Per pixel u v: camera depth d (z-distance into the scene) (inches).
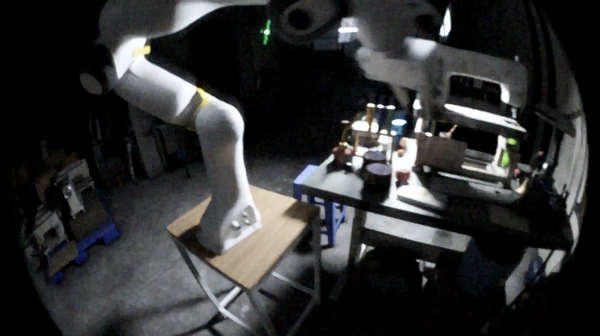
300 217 27.35
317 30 9.32
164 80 16.12
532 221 15.09
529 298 19.43
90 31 114.43
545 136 38.16
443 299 25.18
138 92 14.90
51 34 61.24
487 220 18.12
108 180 93.88
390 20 8.64
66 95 115.39
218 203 23.62
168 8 8.51
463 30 191.47
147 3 7.58
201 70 224.69
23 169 48.04
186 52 102.66
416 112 27.17
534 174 19.98
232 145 19.18
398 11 8.34
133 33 8.99
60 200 51.39
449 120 24.73
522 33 44.18
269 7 8.94
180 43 97.54
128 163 104.50
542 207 16.12
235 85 197.62
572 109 16.86
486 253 27.10
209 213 23.51
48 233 41.26
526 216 16.07
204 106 19.56
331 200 27.55
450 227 19.74
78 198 53.57
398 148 37.29
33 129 81.12
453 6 232.46
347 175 30.37
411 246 39.76
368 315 36.69
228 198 23.40
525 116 59.12
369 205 24.70
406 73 11.24
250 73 148.98
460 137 120.89
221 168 21.62
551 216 12.72
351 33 659.89
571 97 15.84
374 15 8.59
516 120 54.75
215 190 23.30
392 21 8.68
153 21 8.59
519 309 19.24
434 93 26.14
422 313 29.27
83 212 51.21
